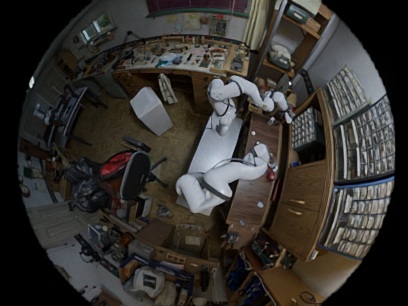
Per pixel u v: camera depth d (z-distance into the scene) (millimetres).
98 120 1841
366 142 142
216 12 612
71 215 575
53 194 585
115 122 1816
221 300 475
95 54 1085
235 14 591
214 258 1318
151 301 297
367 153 136
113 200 1103
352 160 242
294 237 434
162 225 1327
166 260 748
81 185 752
